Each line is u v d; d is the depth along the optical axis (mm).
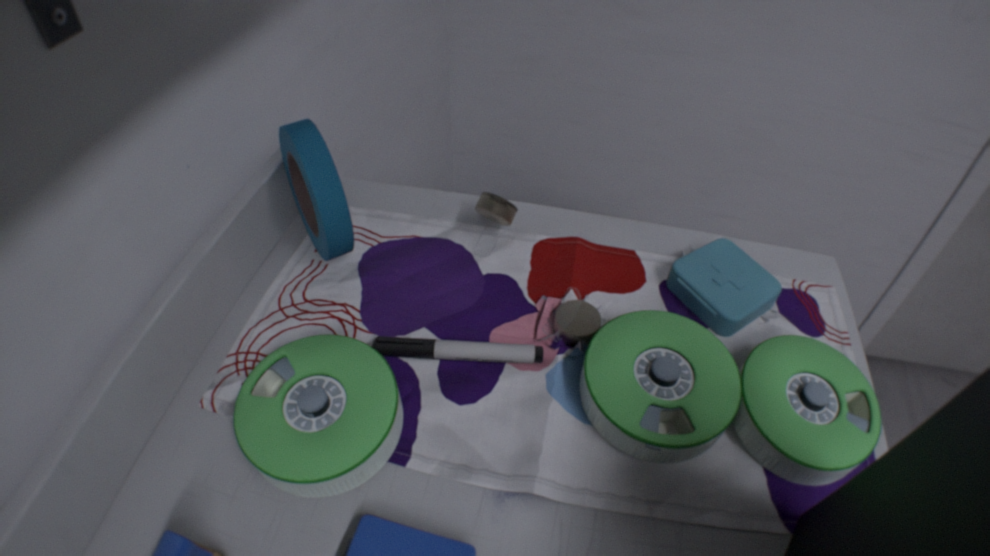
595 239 509
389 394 353
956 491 155
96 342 319
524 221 526
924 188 963
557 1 904
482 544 311
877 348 1451
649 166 1119
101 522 300
